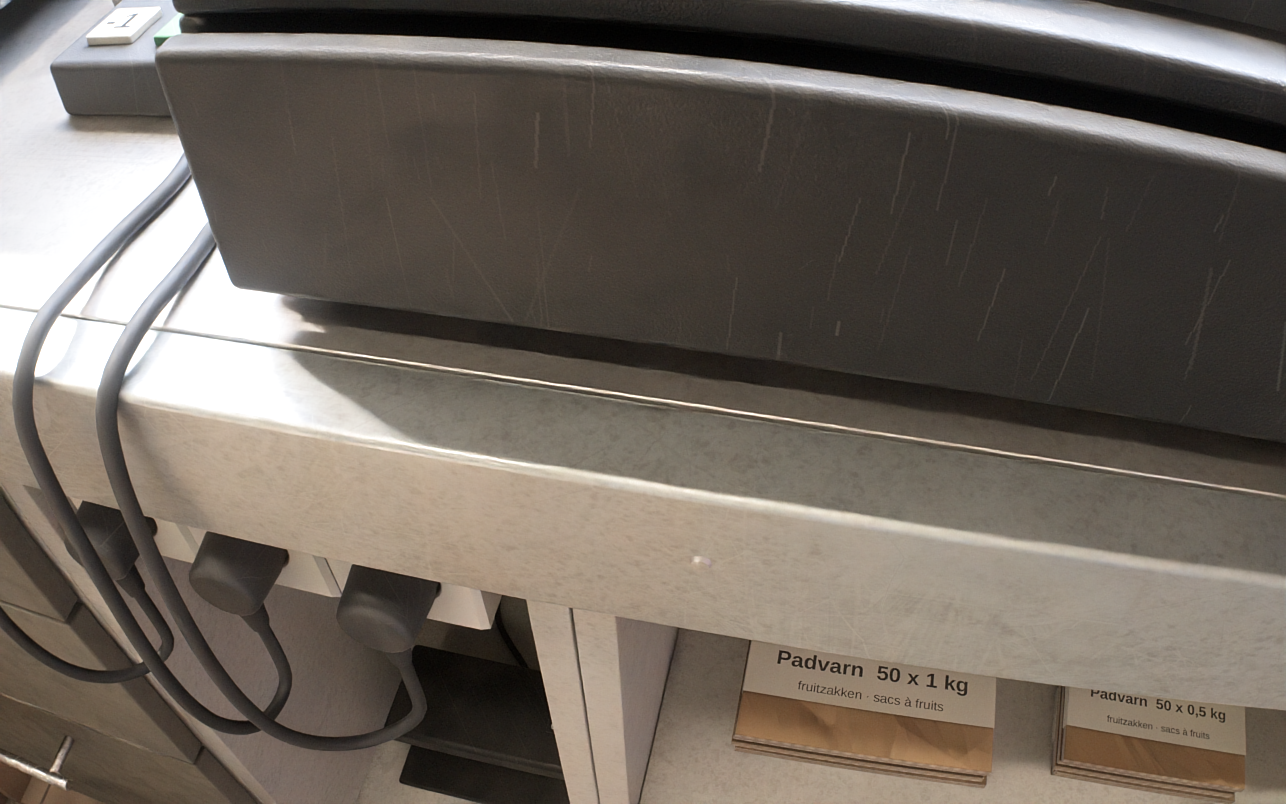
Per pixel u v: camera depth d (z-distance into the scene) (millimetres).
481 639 1047
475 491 274
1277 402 230
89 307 308
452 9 221
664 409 274
